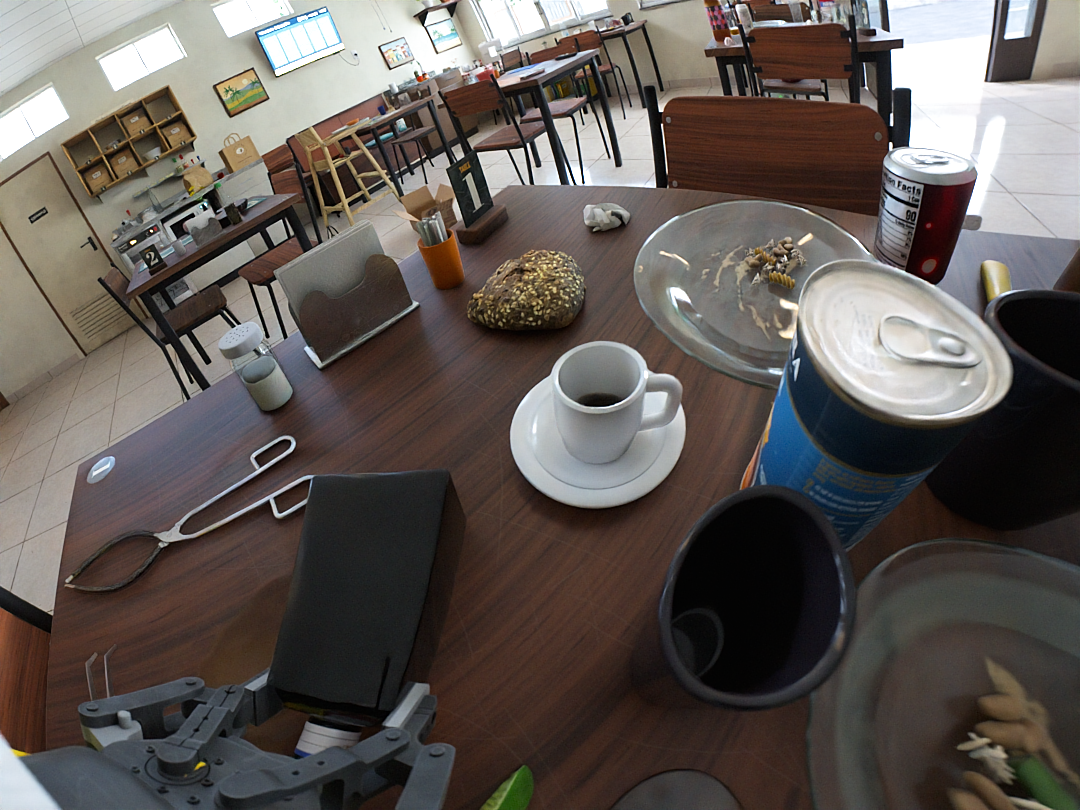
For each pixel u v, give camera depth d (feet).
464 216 1.548
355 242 1.330
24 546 4.807
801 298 0.176
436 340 1.160
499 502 0.612
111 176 12.318
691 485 0.366
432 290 1.427
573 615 0.349
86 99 11.581
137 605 0.756
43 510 5.559
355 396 1.131
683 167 1.228
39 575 4.095
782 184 0.654
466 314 1.189
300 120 13.655
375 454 0.896
